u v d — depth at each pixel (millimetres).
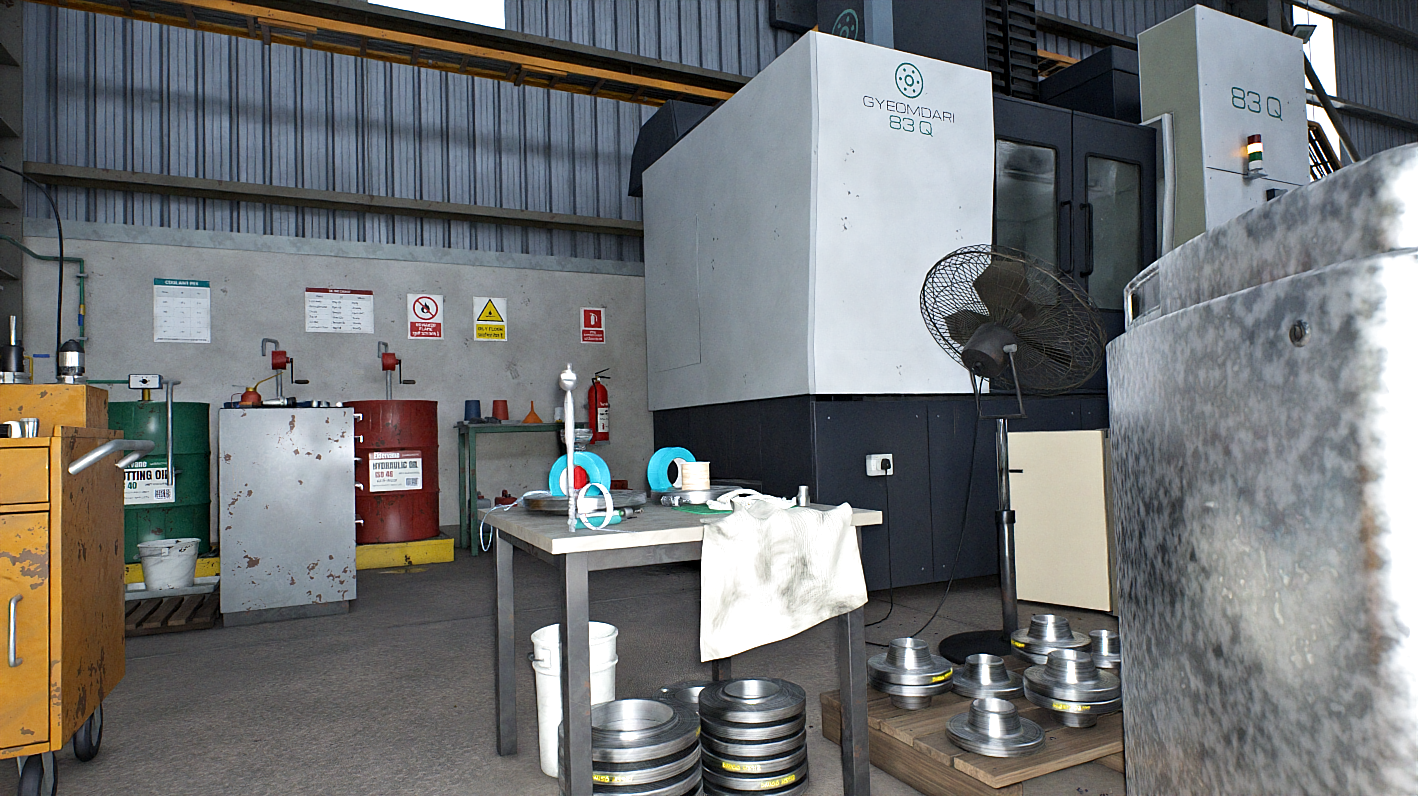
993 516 3615
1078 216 3942
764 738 1578
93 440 1769
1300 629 744
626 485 5893
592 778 1352
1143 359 1072
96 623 1775
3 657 1499
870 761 1764
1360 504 671
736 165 3728
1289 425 751
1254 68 4215
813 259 3190
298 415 3460
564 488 1828
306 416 3474
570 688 1342
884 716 1755
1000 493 2589
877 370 3349
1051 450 3235
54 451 1546
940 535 3475
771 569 1487
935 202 3447
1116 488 1273
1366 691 670
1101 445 3090
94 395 1898
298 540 3439
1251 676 821
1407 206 661
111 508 1913
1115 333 4063
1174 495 981
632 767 1441
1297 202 774
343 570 3511
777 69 3387
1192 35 4039
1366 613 668
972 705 1613
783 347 3367
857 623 1604
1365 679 670
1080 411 3894
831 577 1543
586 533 1373
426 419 5068
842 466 3264
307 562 3451
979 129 3544
